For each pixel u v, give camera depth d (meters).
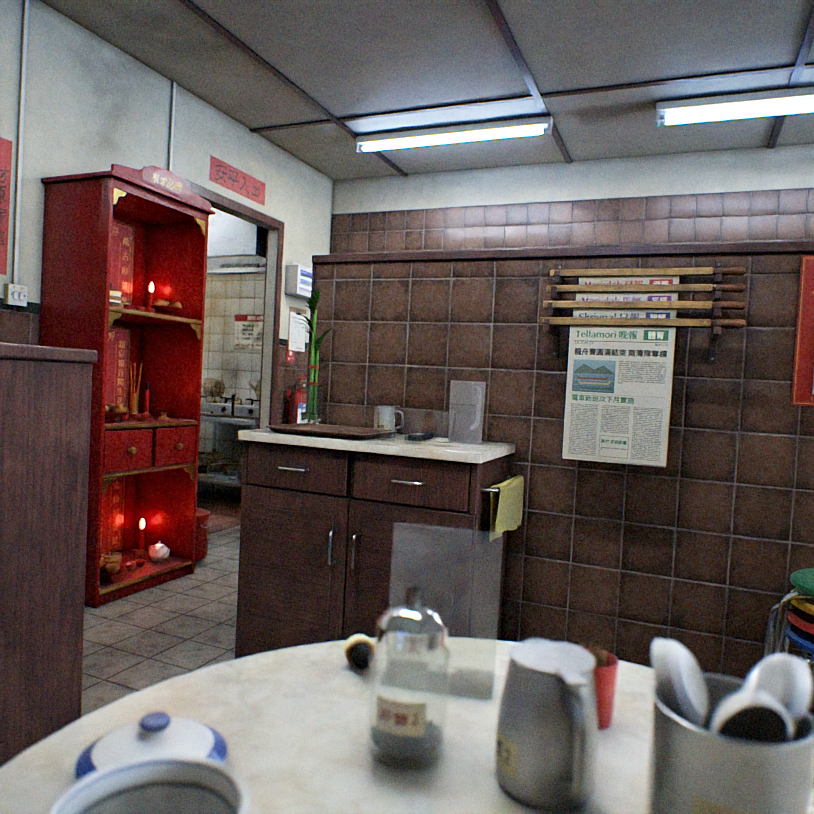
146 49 3.196
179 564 3.266
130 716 0.559
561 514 2.153
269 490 2.117
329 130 4.137
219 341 5.637
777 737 0.378
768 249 1.897
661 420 1.881
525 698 0.471
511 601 2.220
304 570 2.066
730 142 3.970
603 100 3.499
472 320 2.261
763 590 1.925
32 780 0.464
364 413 2.429
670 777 0.395
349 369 2.449
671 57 3.010
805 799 0.377
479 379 2.254
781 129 3.733
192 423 3.285
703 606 1.987
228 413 5.075
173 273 3.368
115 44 3.159
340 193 5.162
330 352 2.482
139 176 2.852
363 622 1.987
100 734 0.529
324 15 2.819
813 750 0.384
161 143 3.503
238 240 4.674
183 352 3.348
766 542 1.919
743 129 3.766
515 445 2.201
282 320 4.663
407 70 3.283
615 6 2.635
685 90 3.328
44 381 1.012
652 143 4.060
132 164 3.332
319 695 0.616
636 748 0.551
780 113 3.305
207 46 3.139
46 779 0.466
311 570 2.056
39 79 2.828
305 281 4.869
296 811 0.448
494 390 2.234
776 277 1.901
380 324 2.397
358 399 2.436
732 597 1.956
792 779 0.368
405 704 0.496
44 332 2.893
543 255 2.151
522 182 4.600
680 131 3.850
